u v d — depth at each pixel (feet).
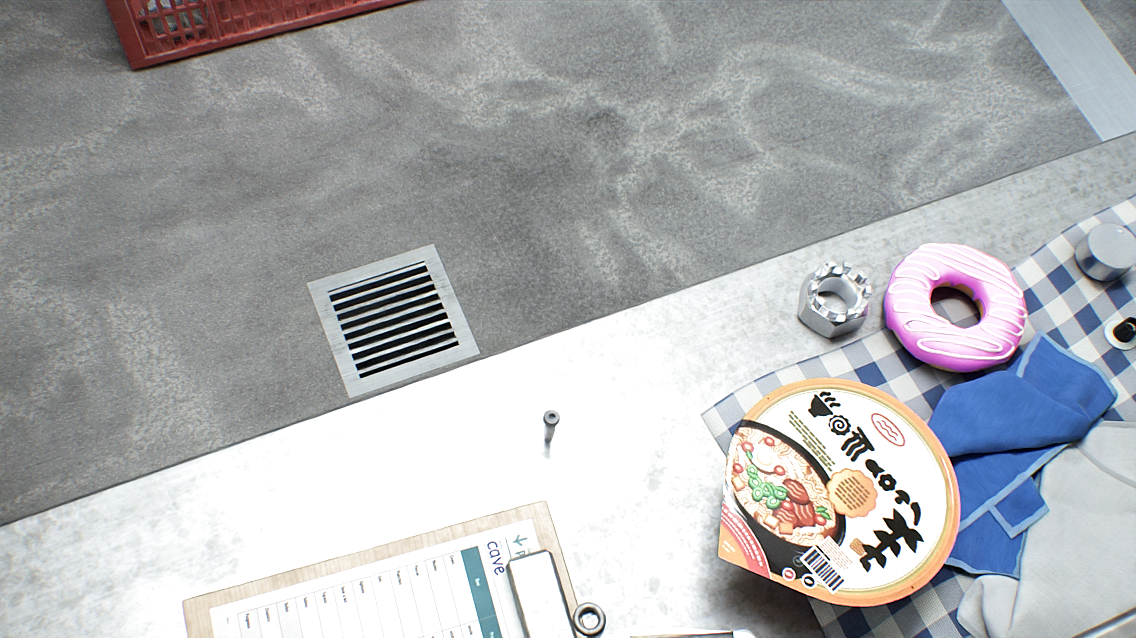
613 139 6.468
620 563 2.502
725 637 2.417
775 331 2.790
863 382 2.746
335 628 2.371
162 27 6.394
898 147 6.624
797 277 2.863
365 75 6.498
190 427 5.501
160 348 5.663
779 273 2.864
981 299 2.794
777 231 6.299
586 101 6.566
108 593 2.378
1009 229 2.985
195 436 5.483
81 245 5.868
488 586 2.437
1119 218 3.026
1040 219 3.007
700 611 2.473
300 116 6.336
